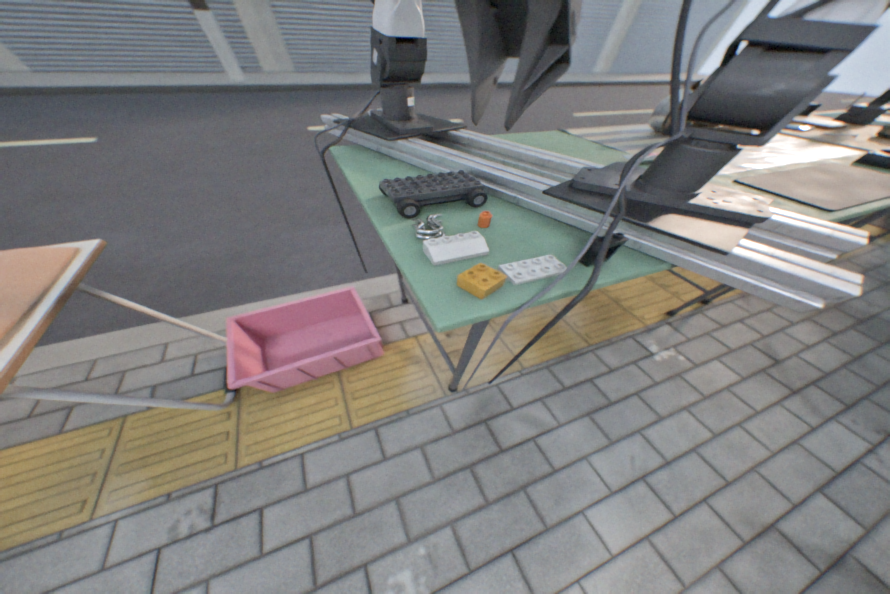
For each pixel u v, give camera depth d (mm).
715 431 779
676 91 225
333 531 599
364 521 613
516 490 667
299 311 908
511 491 663
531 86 239
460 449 725
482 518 623
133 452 701
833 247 271
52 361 877
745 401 848
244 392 825
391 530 604
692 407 828
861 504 663
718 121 244
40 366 863
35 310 412
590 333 1027
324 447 719
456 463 701
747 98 218
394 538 594
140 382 836
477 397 832
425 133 486
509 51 247
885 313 1154
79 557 558
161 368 872
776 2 198
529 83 229
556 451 729
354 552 576
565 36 205
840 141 692
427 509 631
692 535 611
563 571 564
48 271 464
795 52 201
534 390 854
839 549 601
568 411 809
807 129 760
